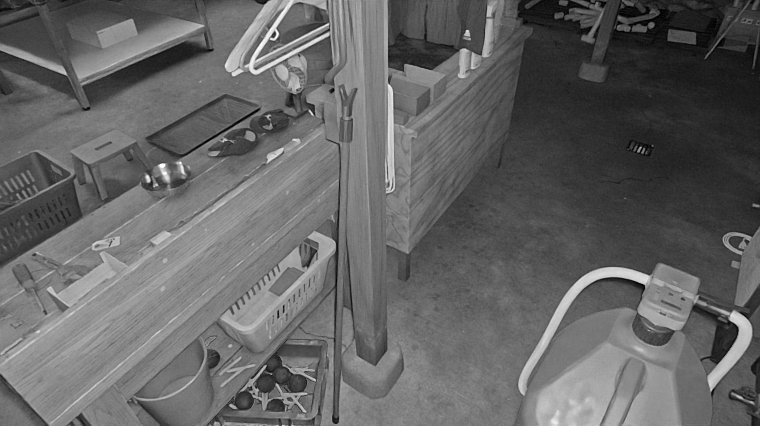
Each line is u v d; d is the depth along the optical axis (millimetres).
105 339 1032
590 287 2340
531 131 3379
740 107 3567
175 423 1637
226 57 4390
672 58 4201
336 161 1533
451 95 2002
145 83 4036
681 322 1206
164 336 1173
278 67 1739
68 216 2719
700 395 1309
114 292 1009
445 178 2309
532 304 2272
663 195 2840
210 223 1170
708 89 3779
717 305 1269
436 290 2344
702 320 2187
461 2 1865
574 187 2911
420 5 1928
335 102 1261
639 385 1277
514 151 3203
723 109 3551
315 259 2097
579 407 1304
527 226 2666
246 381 1820
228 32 4831
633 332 1339
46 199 2564
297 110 1881
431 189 2208
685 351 1327
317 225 1697
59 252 1354
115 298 1016
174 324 1187
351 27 1081
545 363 1429
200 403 1646
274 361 1994
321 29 1284
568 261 2468
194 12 5274
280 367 1972
